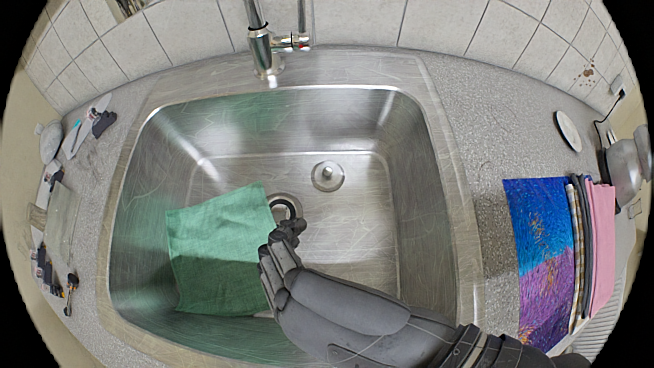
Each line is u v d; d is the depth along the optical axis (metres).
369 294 0.093
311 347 0.099
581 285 0.140
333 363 0.093
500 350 0.054
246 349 0.190
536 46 0.259
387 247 0.370
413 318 0.082
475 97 0.298
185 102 0.306
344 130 0.390
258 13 0.221
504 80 0.325
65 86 0.265
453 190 0.231
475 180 0.238
